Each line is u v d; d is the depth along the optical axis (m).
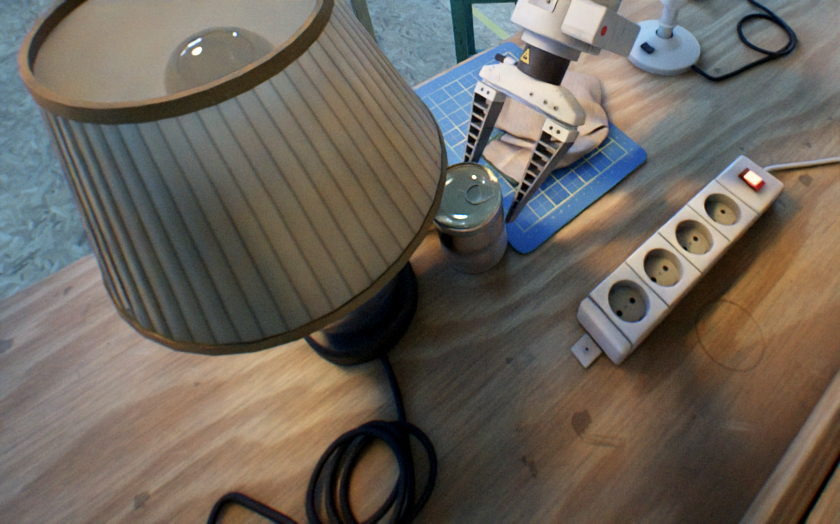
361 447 0.411
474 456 0.412
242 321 0.249
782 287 0.515
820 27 0.832
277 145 0.219
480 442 0.419
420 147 0.310
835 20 0.846
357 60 0.258
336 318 0.269
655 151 0.642
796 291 0.512
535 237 0.552
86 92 0.267
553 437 0.422
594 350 0.468
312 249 0.247
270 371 0.457
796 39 0.809
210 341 0.254
